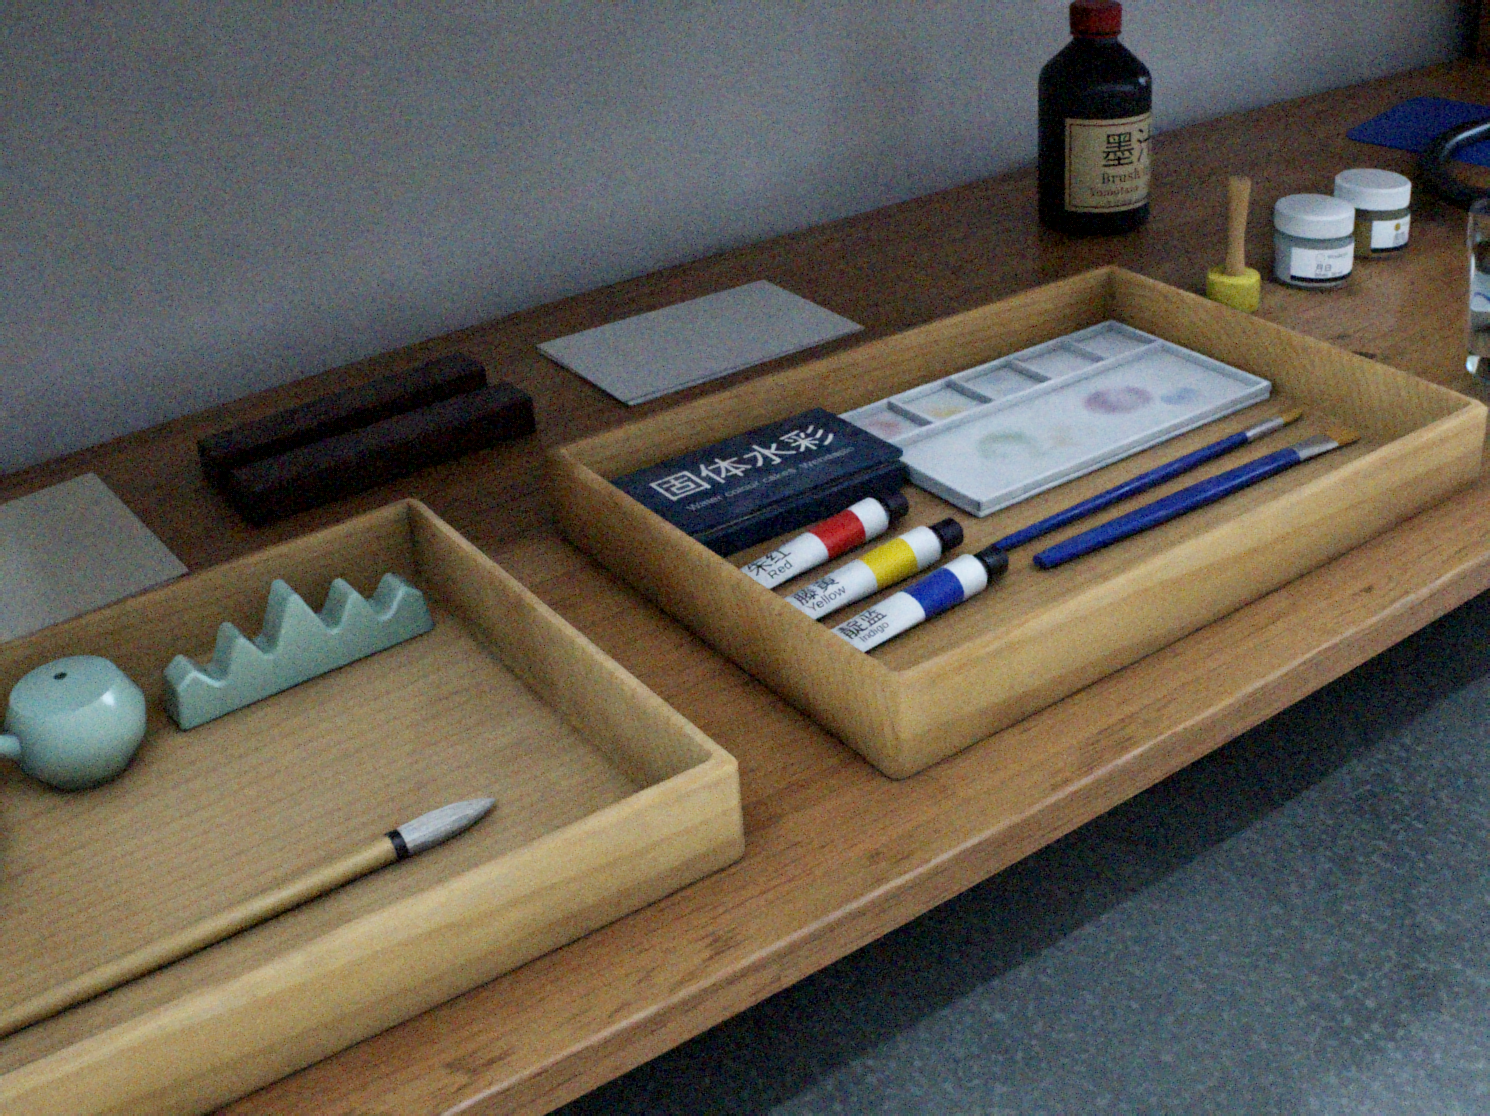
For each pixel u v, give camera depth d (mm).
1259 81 1324
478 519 760
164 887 536
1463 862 769
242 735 611
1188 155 1188
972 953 743
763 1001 725
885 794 569
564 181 998
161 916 524
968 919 763
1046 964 734
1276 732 870
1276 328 798
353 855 532
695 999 496
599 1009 488
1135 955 734
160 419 907
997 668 580
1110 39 1001
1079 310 877
